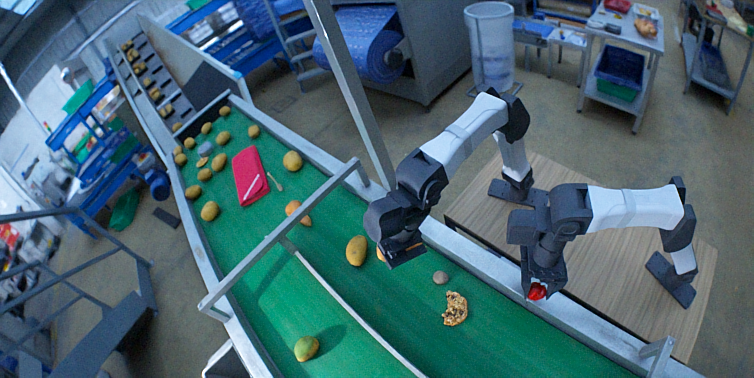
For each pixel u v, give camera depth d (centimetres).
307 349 67.1
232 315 78.5
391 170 90.7
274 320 79.9
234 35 418.6
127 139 279.7
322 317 77.4
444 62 246.4
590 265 65.8
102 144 297.2
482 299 69.4
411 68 262.4
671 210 31.8
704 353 71.7
